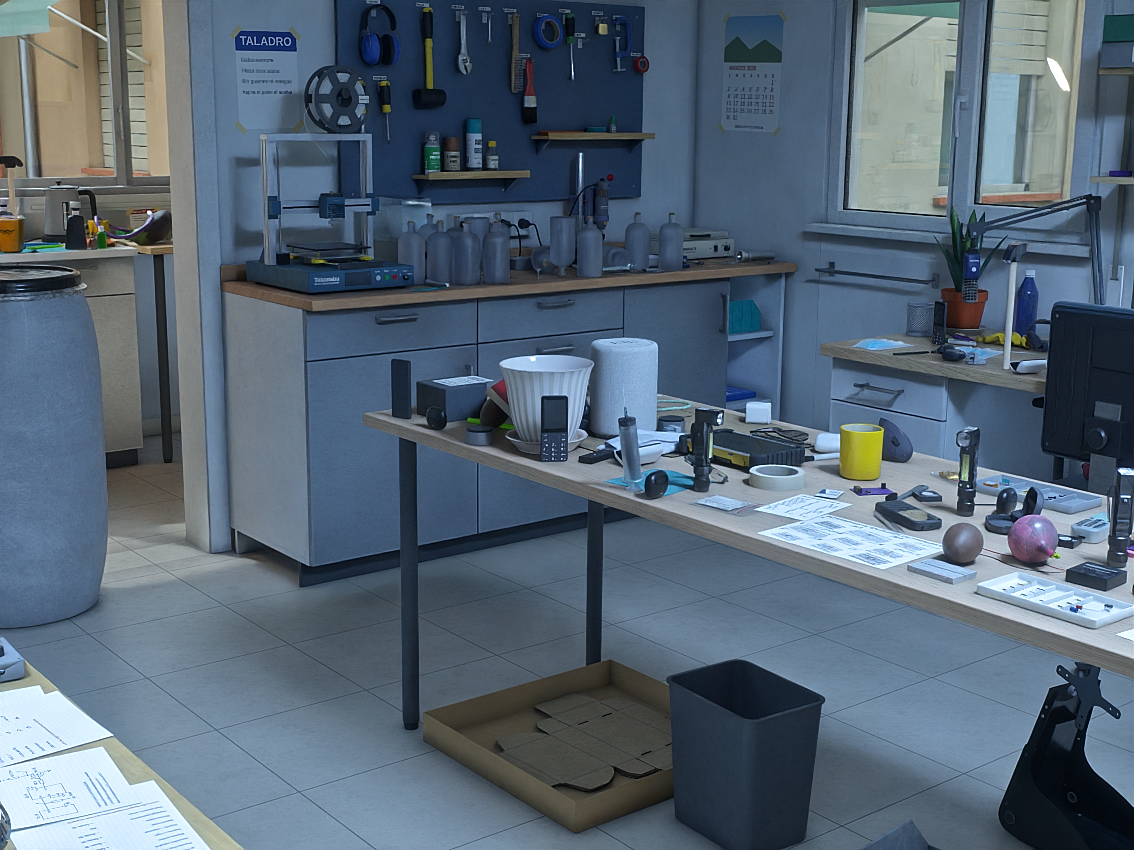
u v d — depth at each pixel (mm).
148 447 6241
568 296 4795
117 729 3406
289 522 4441
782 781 2835
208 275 4589
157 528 5039
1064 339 3684
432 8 4903
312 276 4264
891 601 4366
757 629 4116
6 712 1630
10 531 3958
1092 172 4473
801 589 4468
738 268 5201
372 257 4649
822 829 2966
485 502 4725
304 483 4334
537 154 5268
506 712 3500
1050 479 4522
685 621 4174
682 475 2738
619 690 3659
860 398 4358
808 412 5475
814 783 3170
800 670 3815
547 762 3221
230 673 3751
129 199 6240
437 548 4721
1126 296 4407
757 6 5430
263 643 3965
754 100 5497
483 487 4710
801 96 5316
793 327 5483
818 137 5276
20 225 5409
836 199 5278
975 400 4212
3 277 4037
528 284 4634
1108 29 4053
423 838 2911
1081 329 3644
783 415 5577
